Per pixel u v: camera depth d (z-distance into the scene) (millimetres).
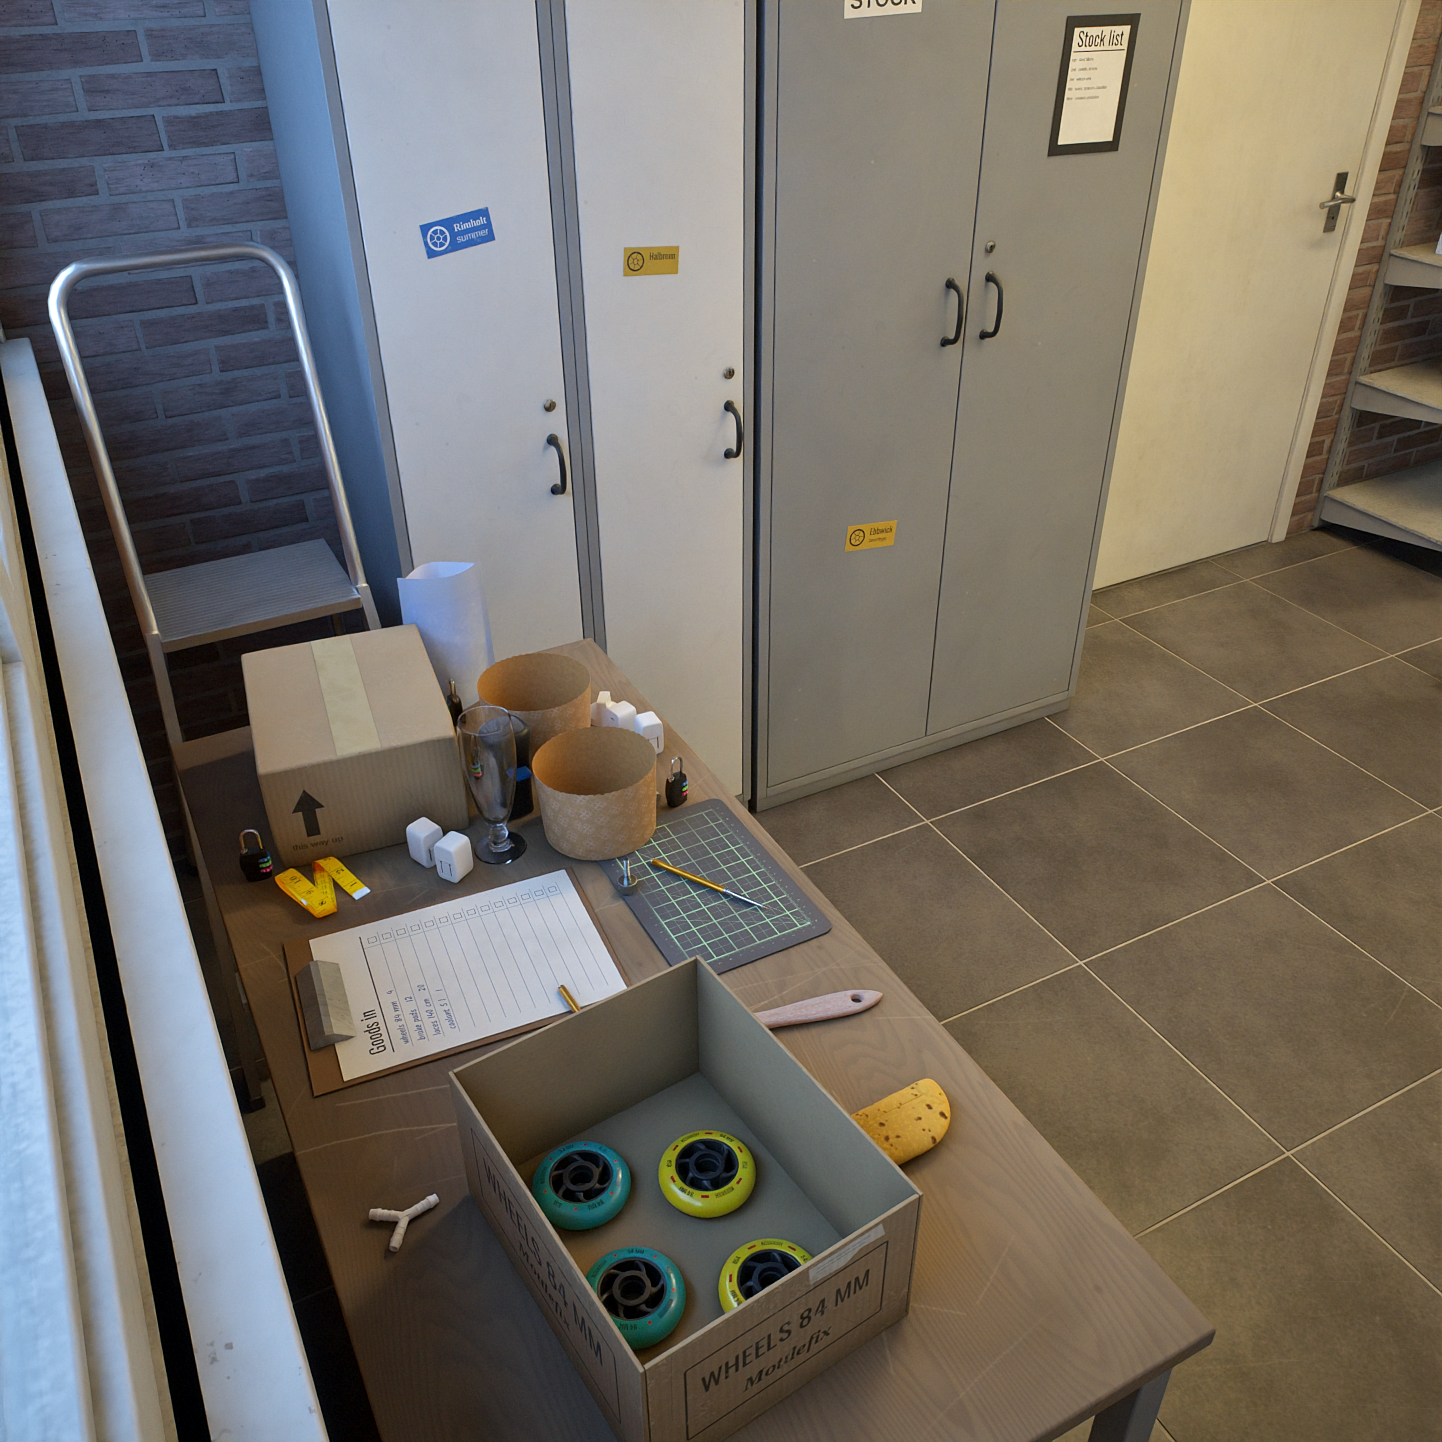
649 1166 1131
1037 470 2758
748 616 2578
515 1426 946
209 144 2138
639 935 1383
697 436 2320
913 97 2196
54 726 1097
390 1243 1066
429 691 1535
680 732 2643
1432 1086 2213
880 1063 1231
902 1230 943
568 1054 1102
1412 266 3544
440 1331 1009
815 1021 1277
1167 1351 990
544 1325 1012
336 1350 1835
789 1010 1274
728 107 2052
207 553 2466
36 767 934
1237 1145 2115
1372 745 3073
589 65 1921
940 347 2479
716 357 2260
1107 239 2542
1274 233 3378
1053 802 2896
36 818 882
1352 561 3886
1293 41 3099
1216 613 3623
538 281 2044
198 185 2159
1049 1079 2234
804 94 2101
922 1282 1040
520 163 1943
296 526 2526
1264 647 3463
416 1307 1026
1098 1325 1008
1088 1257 1057
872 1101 1193
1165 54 2395
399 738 1452
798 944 1369
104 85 2031
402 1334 1007
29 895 807
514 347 2078
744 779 2794
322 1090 1206
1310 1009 2365
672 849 1500
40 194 2063
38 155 2034
